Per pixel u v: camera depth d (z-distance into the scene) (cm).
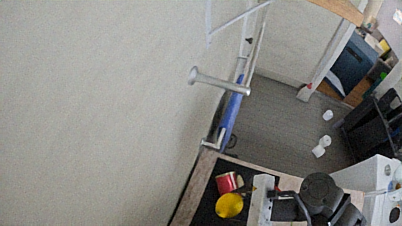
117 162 17.2
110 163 15.9
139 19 13.3
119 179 18.2
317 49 141.4
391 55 162.8
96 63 10.7
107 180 15.7
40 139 6.9
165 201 43.0
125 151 18.4
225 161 68.4
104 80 12.2
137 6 12.2
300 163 149.0
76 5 6.6
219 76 61.4
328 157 149.2
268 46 169.1
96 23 9.0
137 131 20.0
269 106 185.6
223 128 71.9
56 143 8.4
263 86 201.0
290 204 22.4
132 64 15.1
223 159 68.9
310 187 18.1
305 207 16.4
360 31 246.9
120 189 18.8
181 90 30.3
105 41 10.7
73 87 9.2
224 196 33.9
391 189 44.5
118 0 9.8
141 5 12.6
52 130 7.9
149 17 14.5
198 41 29.9
